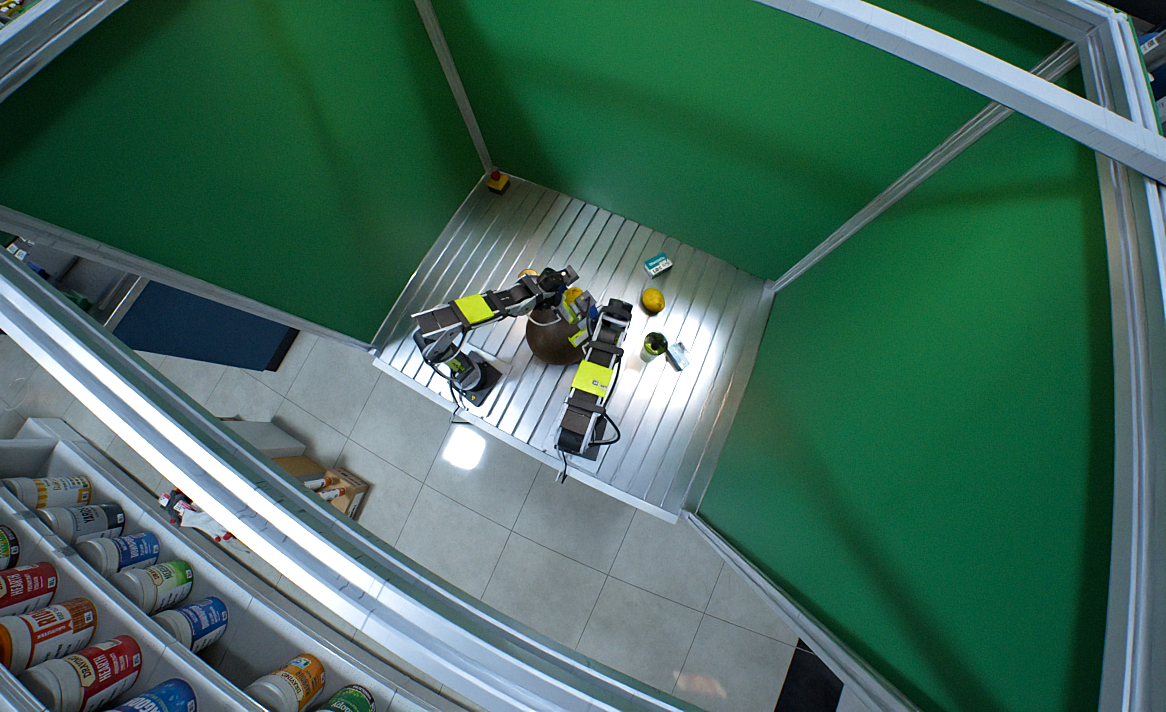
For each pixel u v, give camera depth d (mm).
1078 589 188
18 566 1094
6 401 1756
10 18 1568
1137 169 217
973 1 343
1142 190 218
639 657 1500
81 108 332
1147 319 193
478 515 1674
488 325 1110
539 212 1224
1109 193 241
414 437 1770
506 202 1237
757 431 844
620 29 591
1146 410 181
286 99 544
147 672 1018
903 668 268
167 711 914
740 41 521
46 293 197
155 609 1238
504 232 1201
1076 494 211
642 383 1067
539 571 1608
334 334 888
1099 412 216
